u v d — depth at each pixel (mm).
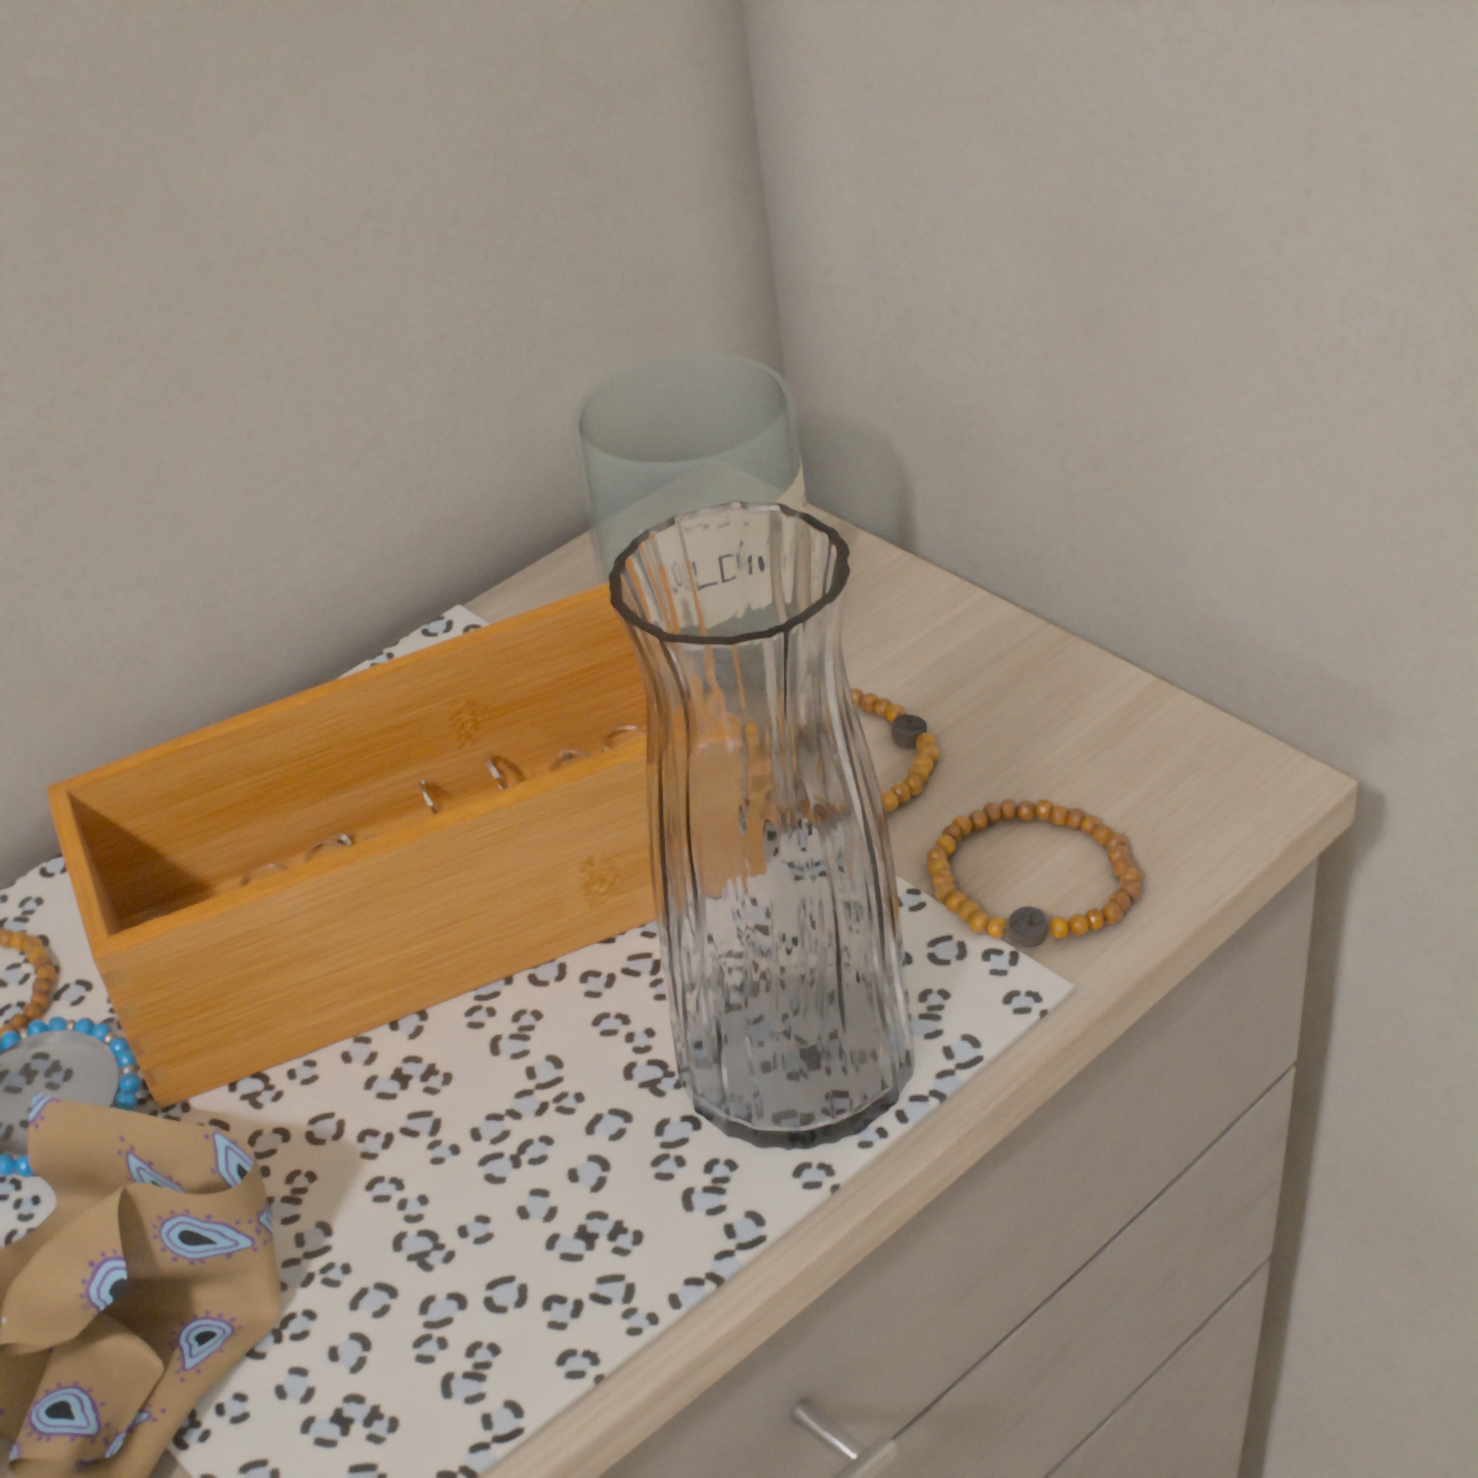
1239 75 745
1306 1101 1041
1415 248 727
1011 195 871
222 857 802
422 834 716
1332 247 757
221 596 872
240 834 800
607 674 832
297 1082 741
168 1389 624
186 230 783
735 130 961
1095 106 808
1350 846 922
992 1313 806
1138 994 746
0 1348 609
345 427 881
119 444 805
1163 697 856
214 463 841
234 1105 735
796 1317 699
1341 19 695
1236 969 827
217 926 700
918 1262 743
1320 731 900
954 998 741
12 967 800
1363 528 820
